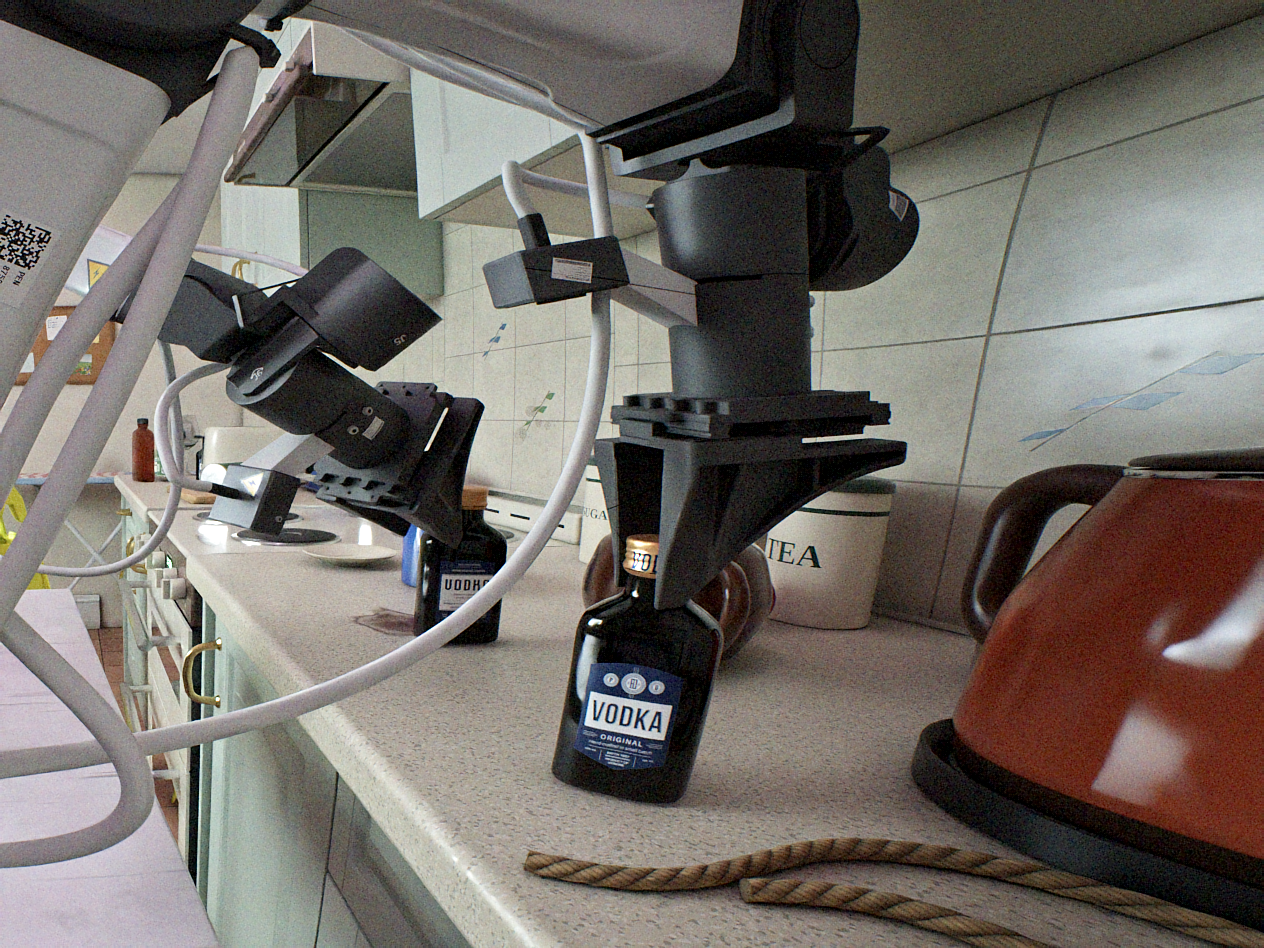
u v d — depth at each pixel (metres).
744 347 0.253
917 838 0.252
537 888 0.249
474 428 0.477
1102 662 0.227
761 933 0.207
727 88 0.215
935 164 0.532
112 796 0.390
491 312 1.331
